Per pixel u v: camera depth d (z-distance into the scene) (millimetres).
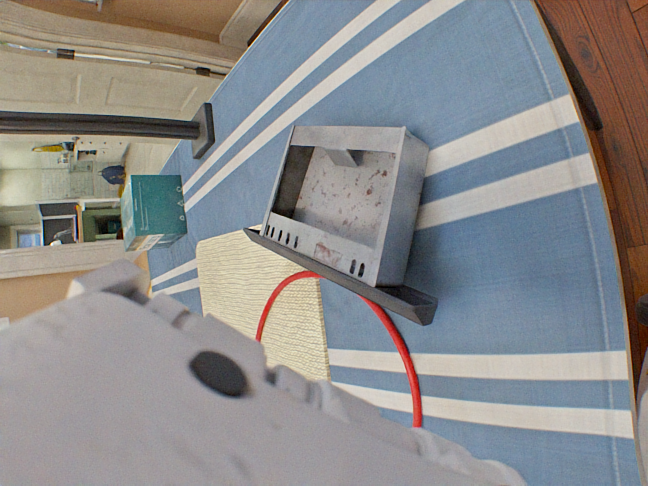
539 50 141
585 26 669
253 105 350
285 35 298
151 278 778
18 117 291
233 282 408
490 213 174
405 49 202
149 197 503
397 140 183
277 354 344
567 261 145
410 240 200
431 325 208
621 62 626
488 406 180
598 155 703
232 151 393
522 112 154
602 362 132
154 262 738
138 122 387
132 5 1403
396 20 204
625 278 677
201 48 1721
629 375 128
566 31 706
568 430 143
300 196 281
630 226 661
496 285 174
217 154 427
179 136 431
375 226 222
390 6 206
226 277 422
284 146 312
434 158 197
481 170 175
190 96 2057
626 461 122
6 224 5005
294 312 314
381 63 218
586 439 136
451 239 193
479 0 159
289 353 327
